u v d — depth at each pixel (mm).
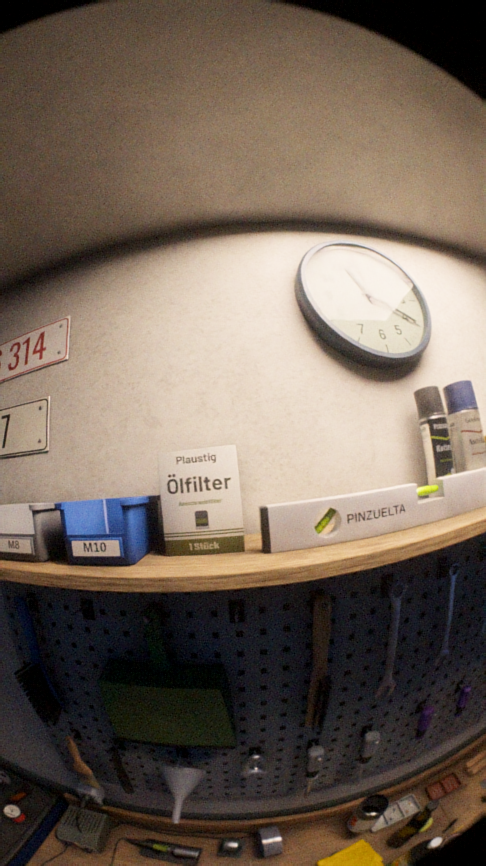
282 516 282
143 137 254
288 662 360
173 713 328
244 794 318
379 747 288
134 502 287
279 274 455
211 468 320
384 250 426
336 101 137
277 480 421
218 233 486
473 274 379
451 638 305
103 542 284
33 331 522
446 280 395
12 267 499
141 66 103
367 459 401
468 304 381
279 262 458
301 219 455
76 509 337
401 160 213
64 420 487
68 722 398
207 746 327
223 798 342
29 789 353
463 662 284
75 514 332
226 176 354
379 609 346
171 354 468
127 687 333
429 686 295
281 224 468
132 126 227
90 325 502
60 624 422
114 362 483
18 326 538
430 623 322
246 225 479
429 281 403
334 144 237
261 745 340
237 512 310
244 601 384
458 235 338
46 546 310
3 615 471
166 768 316
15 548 300
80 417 482
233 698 364
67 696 405
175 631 393
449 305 391
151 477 451
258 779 323
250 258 468
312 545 274
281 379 435
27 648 428
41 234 431
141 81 135
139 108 191
